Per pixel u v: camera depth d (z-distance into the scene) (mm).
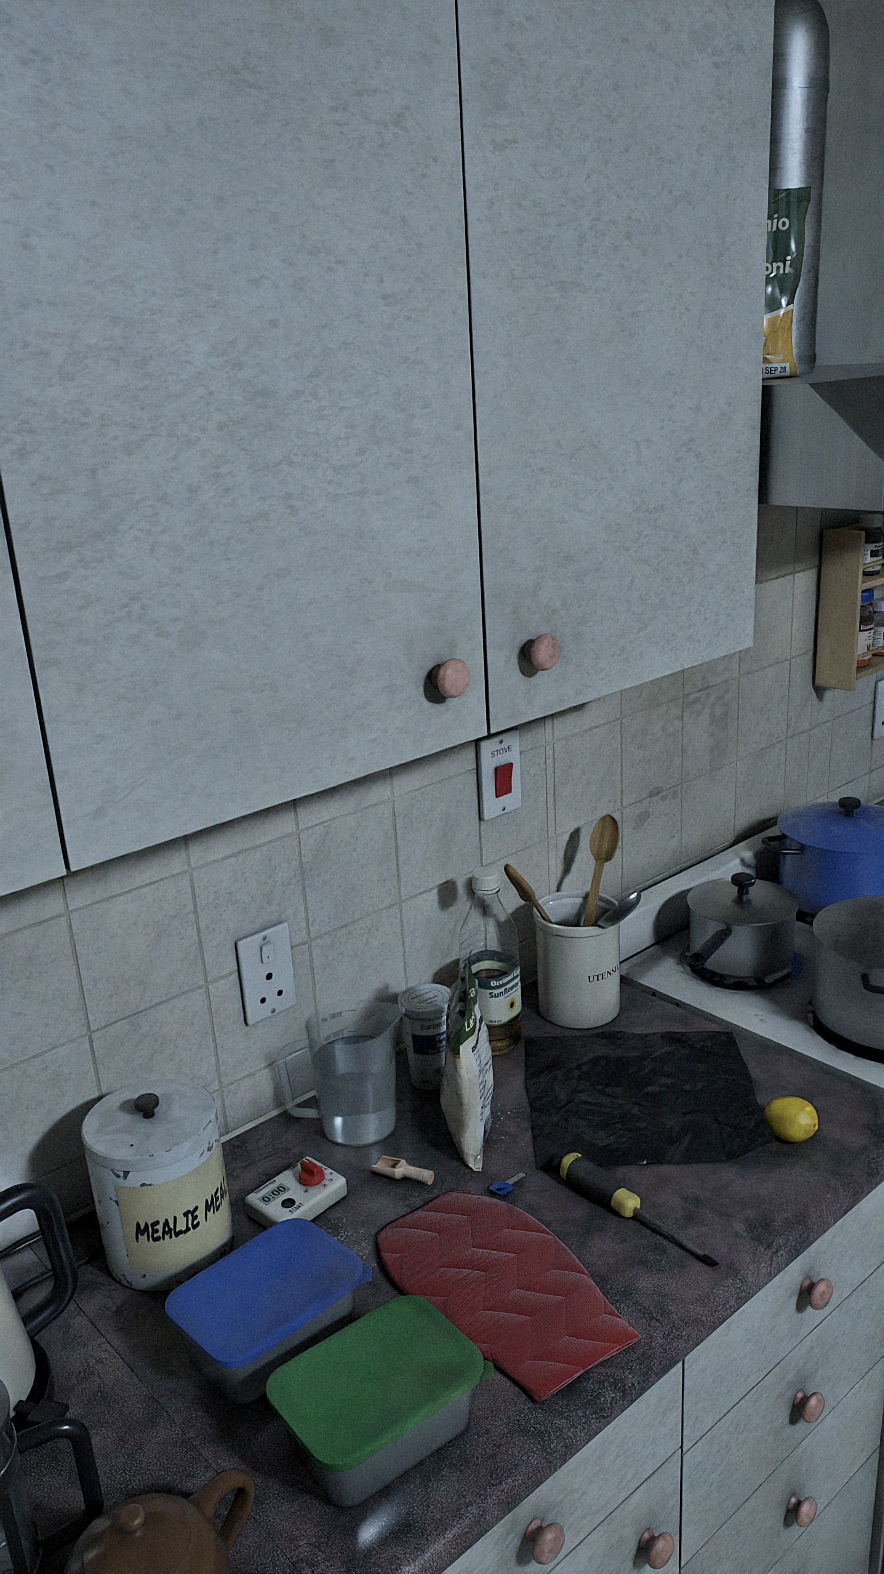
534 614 1200
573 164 1101
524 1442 1061
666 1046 1612
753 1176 1377
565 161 1094
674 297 1231
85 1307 1246
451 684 1108
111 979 1345
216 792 998
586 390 1178
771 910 1750
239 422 935
